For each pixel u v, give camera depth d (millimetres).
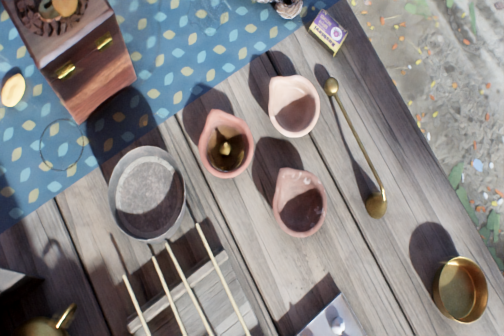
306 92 669
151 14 698
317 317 621
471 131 1603
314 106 656
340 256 644
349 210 665
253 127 674
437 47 1662
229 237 637
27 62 667
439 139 1587
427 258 653
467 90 1638
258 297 624
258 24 708
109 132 655
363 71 706
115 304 608
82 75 573
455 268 650
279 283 630
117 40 572
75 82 574
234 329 605
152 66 681
